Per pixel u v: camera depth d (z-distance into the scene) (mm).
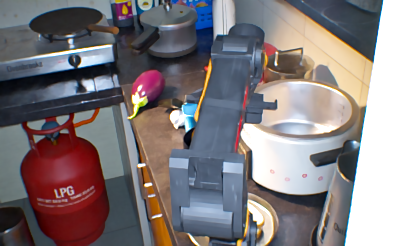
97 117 2274
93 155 1954
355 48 718
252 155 1035
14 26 1770
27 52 1567
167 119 1353
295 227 983
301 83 1137
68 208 1917
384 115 122
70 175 1858
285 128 1176
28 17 1946
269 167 1010
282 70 1217
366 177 137
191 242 965
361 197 142
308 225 986
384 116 123
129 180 2067
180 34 1642
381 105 123
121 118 1708
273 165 1001
